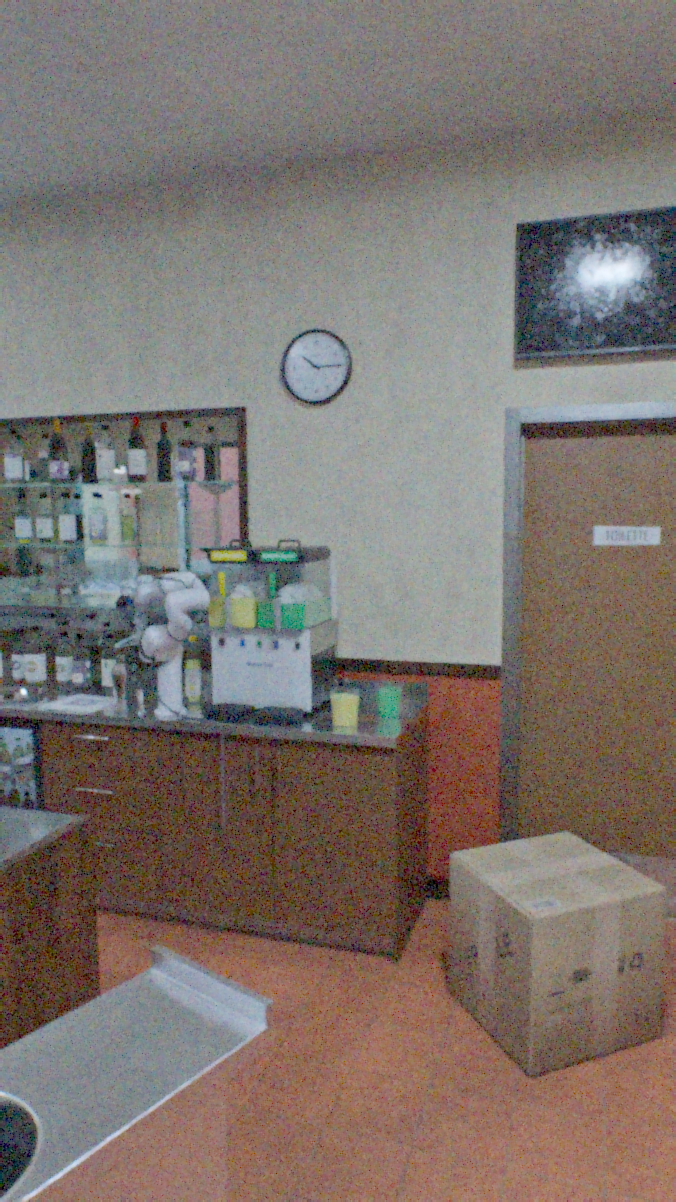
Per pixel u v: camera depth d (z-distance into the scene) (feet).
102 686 12.888
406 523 11.575
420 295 11.179
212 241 11.996
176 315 12.292
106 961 10.387
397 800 10.058
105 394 12.794
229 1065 4.576
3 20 8.097
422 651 11.704
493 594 11.314
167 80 9.233
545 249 10.404
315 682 10.928
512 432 10.981
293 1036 8.868
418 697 11.726
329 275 11.528
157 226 12.231
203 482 11.654
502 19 8.135
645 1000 8.645
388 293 11.306
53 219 12.741
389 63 8.915
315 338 11.613
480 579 11.346
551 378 10.784
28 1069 4.453
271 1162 7.144
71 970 7.053
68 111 9.925
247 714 10.744
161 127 10.349
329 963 10.306
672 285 10.012
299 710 10.639
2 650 13.850
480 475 11.195
